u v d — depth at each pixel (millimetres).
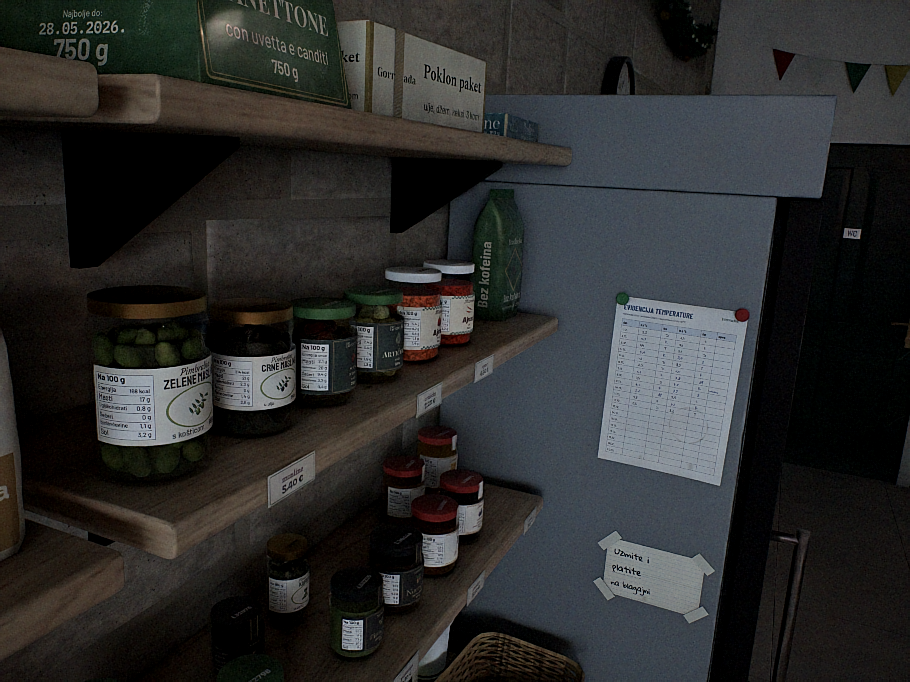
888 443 4652
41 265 645
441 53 803
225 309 613
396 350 813
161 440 525
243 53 509
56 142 642
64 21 504
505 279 1178
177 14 471
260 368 619
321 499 1122
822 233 4600
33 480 535
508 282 1188
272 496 570
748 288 1164
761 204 1135
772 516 1212
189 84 440
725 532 1250
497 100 1283
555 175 1264
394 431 1312
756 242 1147
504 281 1177
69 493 519
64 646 723
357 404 739
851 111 4414
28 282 636
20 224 623
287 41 560
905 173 4361
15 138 608
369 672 839
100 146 622
